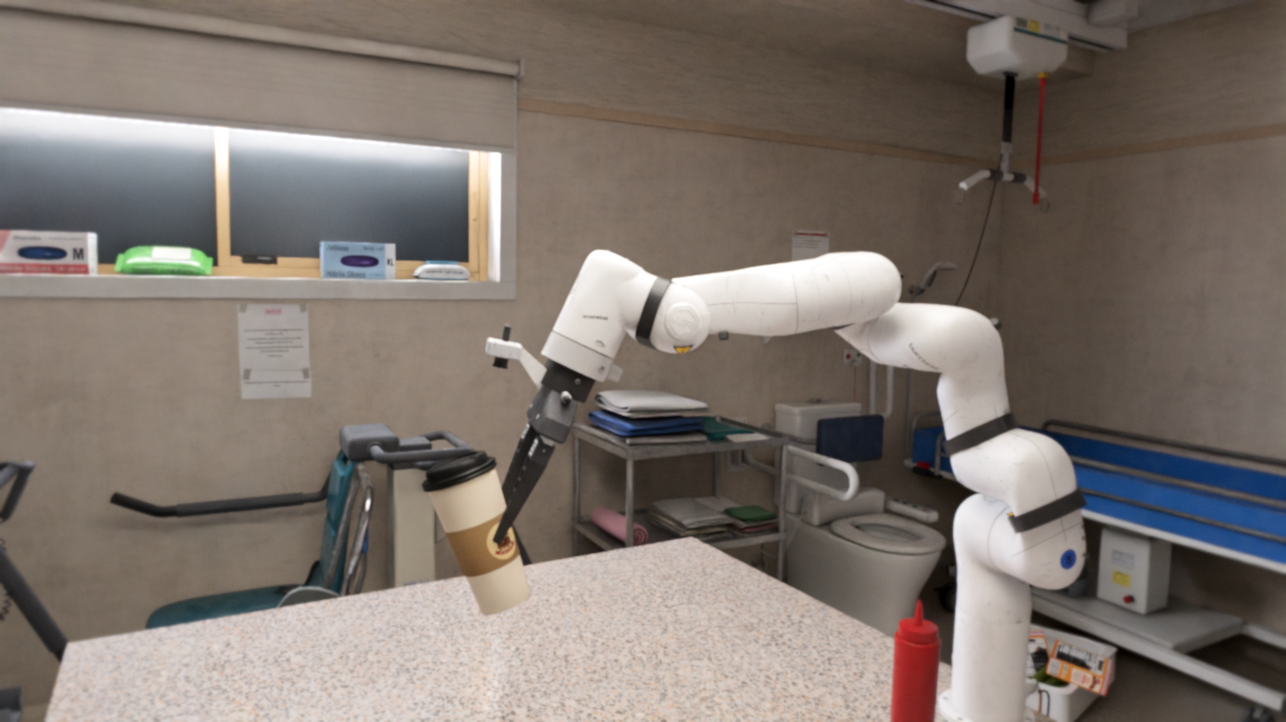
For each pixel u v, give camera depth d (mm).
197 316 2471
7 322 2247
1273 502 2386
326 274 2655
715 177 3304
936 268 3734
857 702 1136
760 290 941
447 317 2838
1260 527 2467
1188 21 3299
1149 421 3493
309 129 2540
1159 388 3451
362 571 1766
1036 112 3945
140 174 2508
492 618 1398
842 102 3580
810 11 2920
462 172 2949
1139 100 3492
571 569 1645
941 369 980
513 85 2852
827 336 3661
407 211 2870
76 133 2419
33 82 2205
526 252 2953
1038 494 948
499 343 842
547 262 2995
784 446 2898
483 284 2870
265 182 2646
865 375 3792
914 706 968
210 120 2409
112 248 2491
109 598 2426
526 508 3045
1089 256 3722
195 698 1107
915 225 3856
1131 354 3557
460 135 2776
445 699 1123
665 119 3159
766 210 3439
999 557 1019
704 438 2816
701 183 3275
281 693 1127
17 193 2364
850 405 3529
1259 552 2471
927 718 970
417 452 2189
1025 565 976
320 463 2681
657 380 3263
